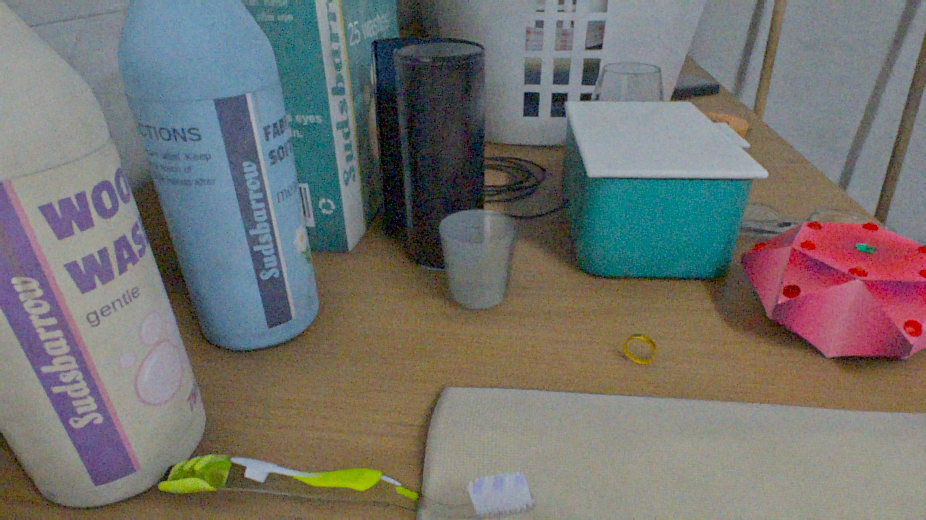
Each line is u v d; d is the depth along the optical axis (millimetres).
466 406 306
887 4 1176
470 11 636
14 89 189
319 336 382
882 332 325
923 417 298
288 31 393
